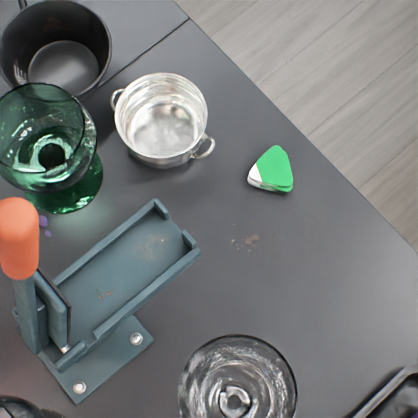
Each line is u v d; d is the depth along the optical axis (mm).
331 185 885
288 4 2000
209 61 932
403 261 859
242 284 852
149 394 818
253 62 1952
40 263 860
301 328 838
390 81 1934
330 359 828
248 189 884
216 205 879
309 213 875
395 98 1921
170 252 752
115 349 824
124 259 750
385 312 842
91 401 816
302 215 875
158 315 843
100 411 813
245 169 891
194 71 928
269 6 1998
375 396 795
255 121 909
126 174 890
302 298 847
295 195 882
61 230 871
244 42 1969
